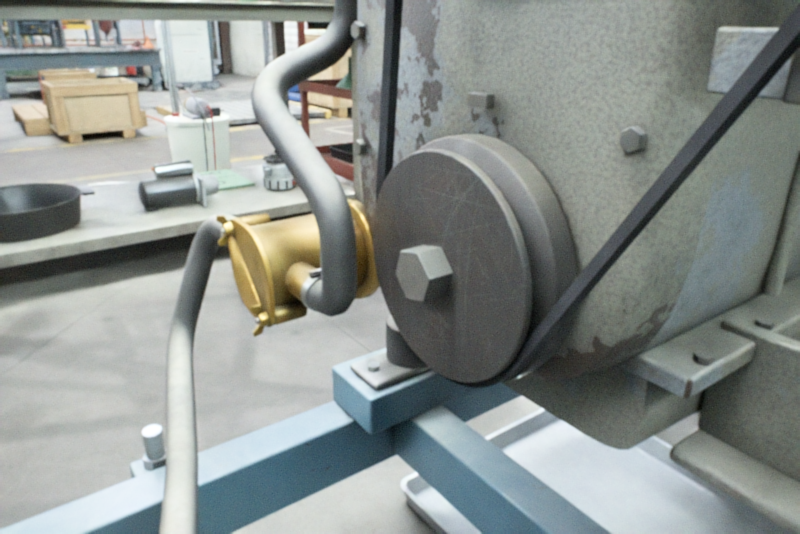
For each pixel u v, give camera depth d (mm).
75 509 706
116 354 1613
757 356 472
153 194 2152
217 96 6921
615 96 353
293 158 505
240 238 582
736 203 433
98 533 686
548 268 388
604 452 1261
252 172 2766
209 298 1941
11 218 1839
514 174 396
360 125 580
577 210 393
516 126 420
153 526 726
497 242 392
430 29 470
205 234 720
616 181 365
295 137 515
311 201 487
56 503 1118
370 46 539
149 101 6451
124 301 1914
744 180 429
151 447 776
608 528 1072
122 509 707
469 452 808
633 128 341
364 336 1718
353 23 541
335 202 480
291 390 1465
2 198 2113
